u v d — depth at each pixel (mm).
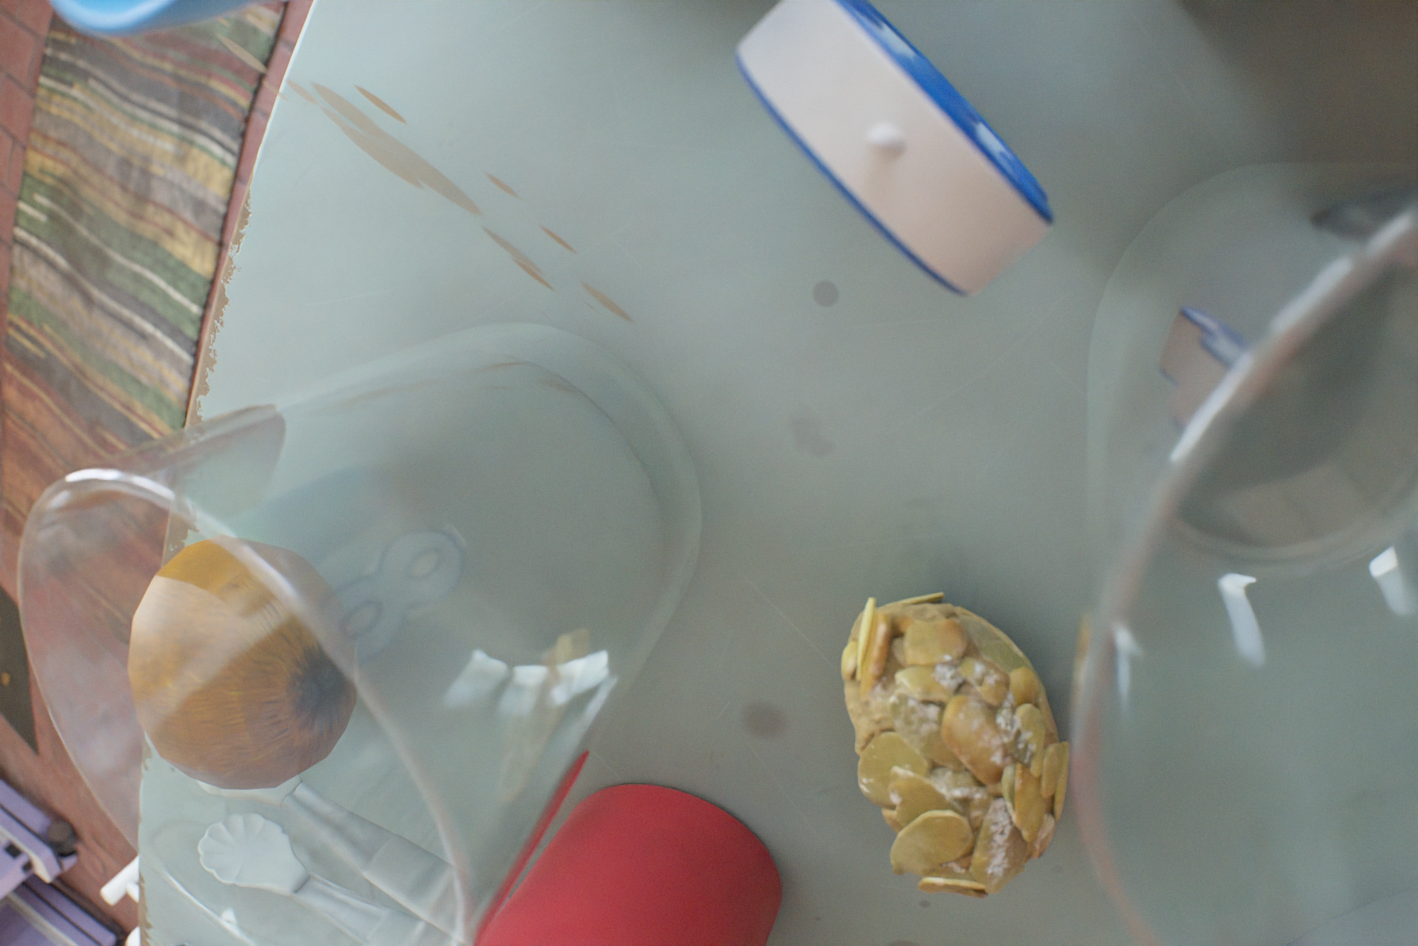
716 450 166
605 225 158
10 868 1967
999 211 81
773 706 180
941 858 141
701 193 151
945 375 149
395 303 176
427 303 174
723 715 185
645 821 183
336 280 179
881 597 165
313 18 161
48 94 1294
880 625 137
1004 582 157
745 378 160
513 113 156
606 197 156
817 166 81
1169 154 126
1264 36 114
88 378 1471
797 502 164
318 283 181
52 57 1266
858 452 158
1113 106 126
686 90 146
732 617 176
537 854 217
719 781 191
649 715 190
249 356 193
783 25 82
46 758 2125
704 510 170
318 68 165
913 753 136
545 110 154
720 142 147
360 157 168
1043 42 126
